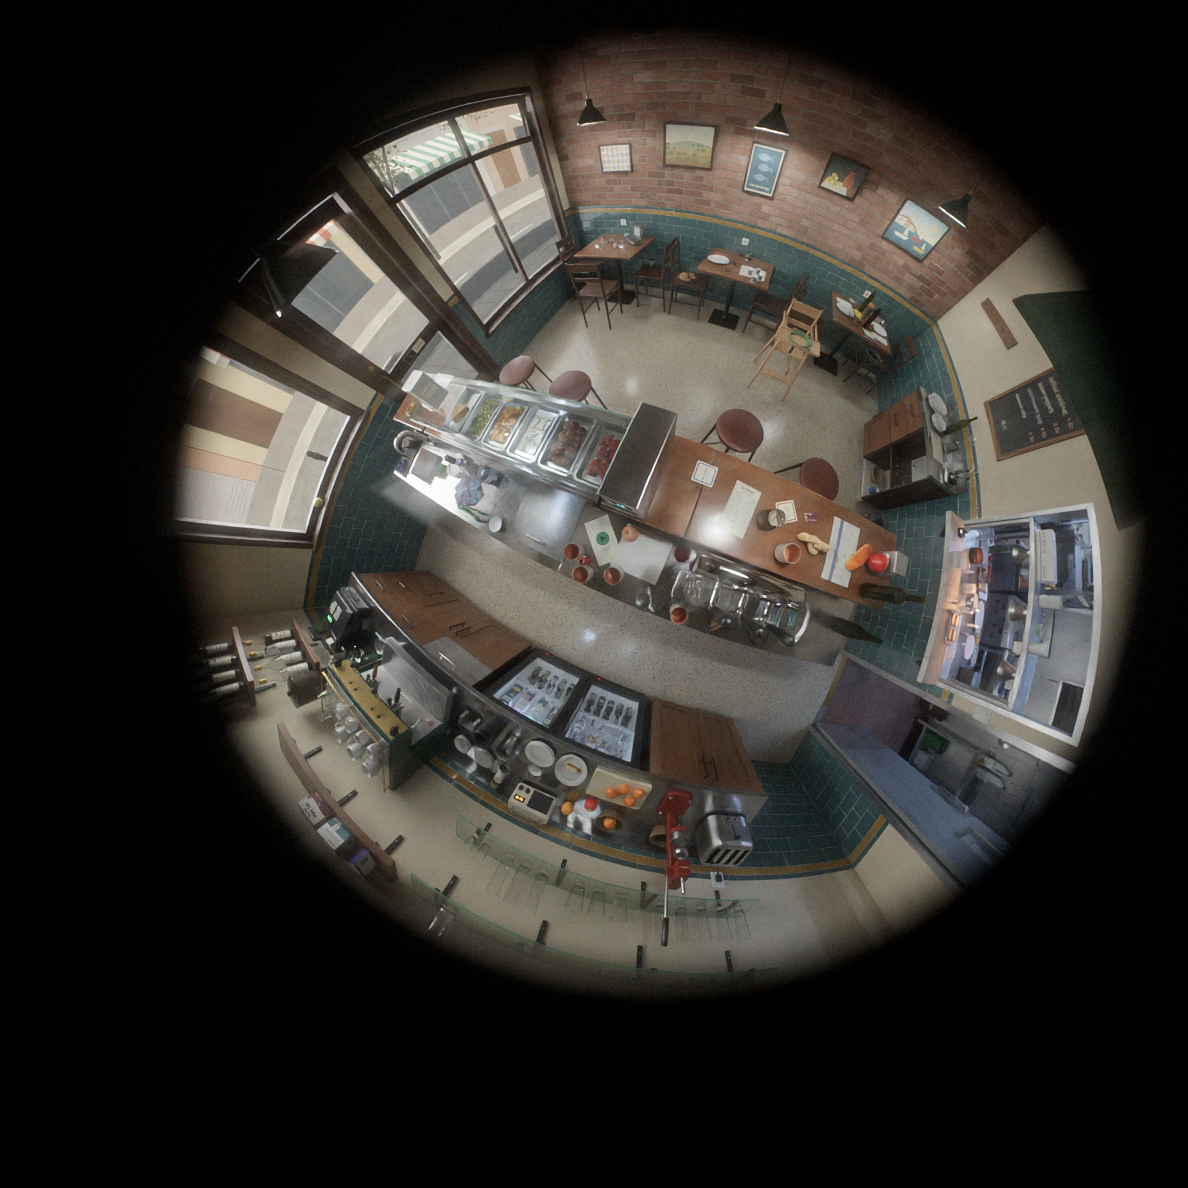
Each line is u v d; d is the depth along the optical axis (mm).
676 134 701
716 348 2273
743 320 2385
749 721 1604
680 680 1691
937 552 1125
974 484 910
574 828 632
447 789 530
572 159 954
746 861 571
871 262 1156
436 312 1157
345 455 894
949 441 1140
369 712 443
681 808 726
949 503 1104
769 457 2033
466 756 755
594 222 1674
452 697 796
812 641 918
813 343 1411
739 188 1054
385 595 1049
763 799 742
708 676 1695
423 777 509
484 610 1772
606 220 1640
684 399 2136
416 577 1500
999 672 469
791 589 598
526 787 720
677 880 357
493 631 1510
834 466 2028
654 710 1402
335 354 609
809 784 1145
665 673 1703
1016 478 606
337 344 619
